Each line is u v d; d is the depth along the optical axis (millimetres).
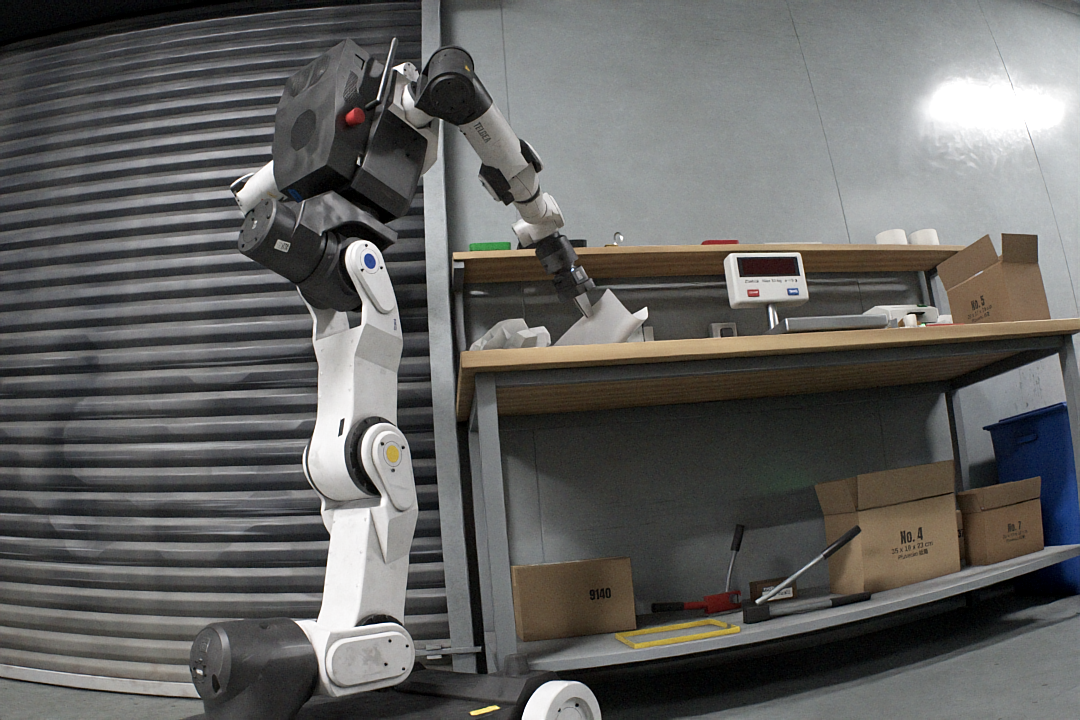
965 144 2837
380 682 1182
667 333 2451
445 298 2311
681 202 2573
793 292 2195
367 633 1189
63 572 1962
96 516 2037
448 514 2157
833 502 1999
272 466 2155
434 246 2347
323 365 1405
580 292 1880
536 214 1784
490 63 2620
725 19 2810
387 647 1204
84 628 1931
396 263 2351
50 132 2312
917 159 2772
